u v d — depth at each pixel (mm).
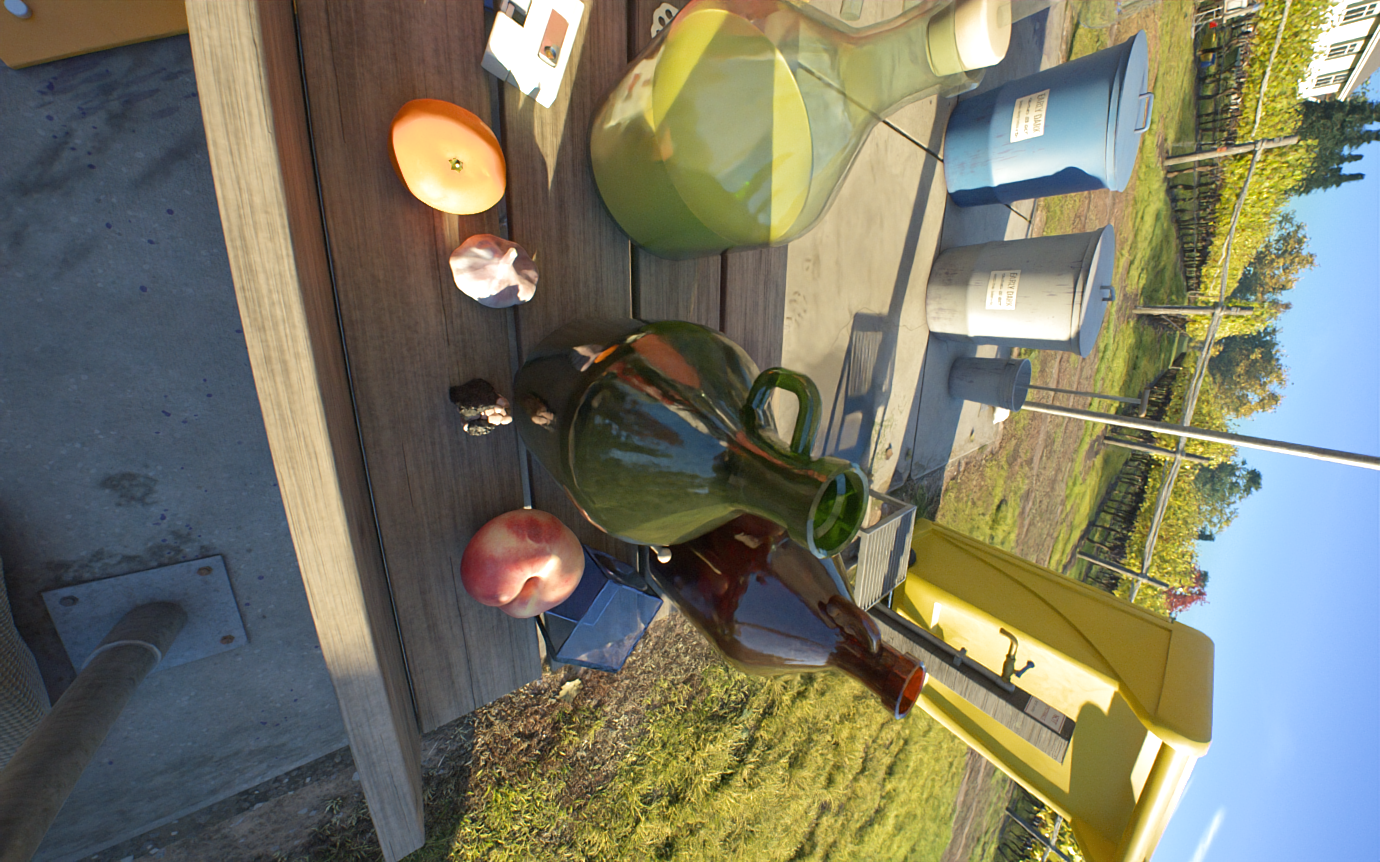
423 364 301
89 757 398
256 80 165
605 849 1284
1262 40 7256
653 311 418
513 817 1054
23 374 473
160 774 612
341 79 244
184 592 599
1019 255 1706
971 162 1793
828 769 2232
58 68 447
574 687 1102
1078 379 5241
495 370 334
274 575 671
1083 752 1515
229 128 163
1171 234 9986
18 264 456
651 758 1363
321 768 766
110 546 546
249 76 164
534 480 372
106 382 520
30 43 423
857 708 2378
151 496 565
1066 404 4980
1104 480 9565
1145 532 9684
